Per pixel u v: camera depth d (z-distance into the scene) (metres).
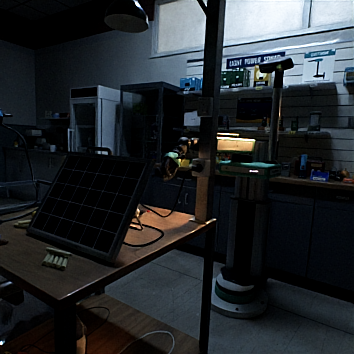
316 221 2.089
